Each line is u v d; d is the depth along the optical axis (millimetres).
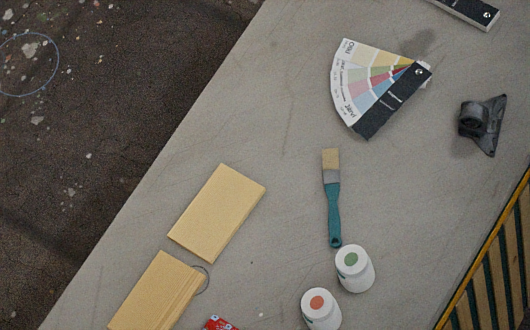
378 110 2919
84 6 4500
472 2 2993
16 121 4339
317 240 2830
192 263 2877
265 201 2906
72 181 4175
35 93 4375
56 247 4074
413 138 2891
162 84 4268
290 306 2772
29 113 4342
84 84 4344
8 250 4110
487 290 3055
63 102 4330
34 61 4439
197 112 3060
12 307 4010
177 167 3003
